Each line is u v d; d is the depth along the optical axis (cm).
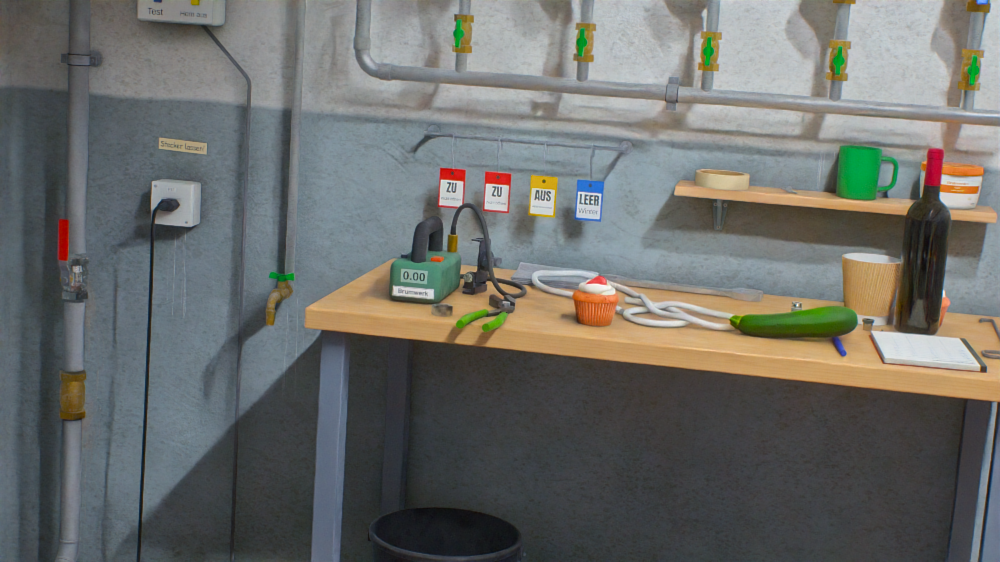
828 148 294.8
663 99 289.2
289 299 319.8
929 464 300.5
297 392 322.7
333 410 264.9
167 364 327.2
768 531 308.5
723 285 302.6
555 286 292.0
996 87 287.5
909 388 243.2
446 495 320.0
